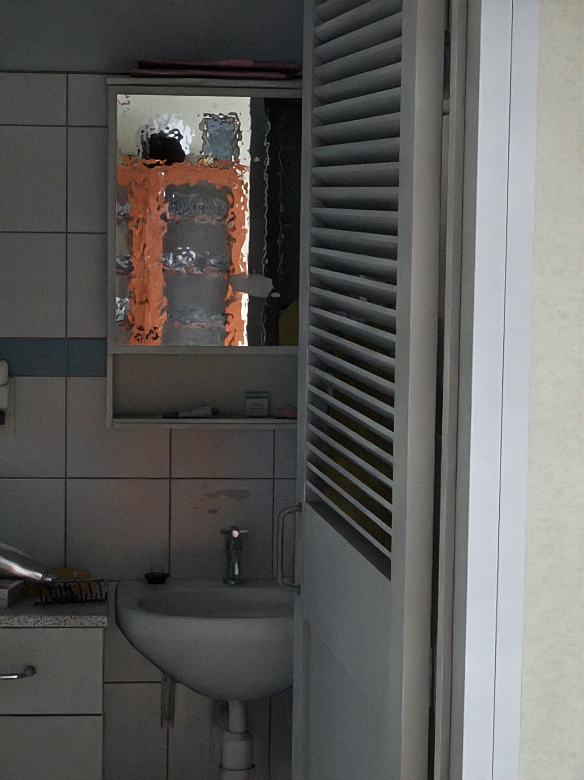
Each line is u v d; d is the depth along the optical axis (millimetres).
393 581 2409
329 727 2910
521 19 2130
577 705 2217
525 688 2210
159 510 3859
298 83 3662
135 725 3898
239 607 3787
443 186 2942
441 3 2283
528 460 2184
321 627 2909
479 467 2175
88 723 3554
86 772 3562
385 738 2514
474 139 2157
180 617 3515
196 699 3905
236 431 3857
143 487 3852
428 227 2308
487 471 2177
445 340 2266
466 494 2192
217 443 3856
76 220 3788
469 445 2176
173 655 3536
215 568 3881
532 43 2133
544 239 2160
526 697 2211
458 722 2234
